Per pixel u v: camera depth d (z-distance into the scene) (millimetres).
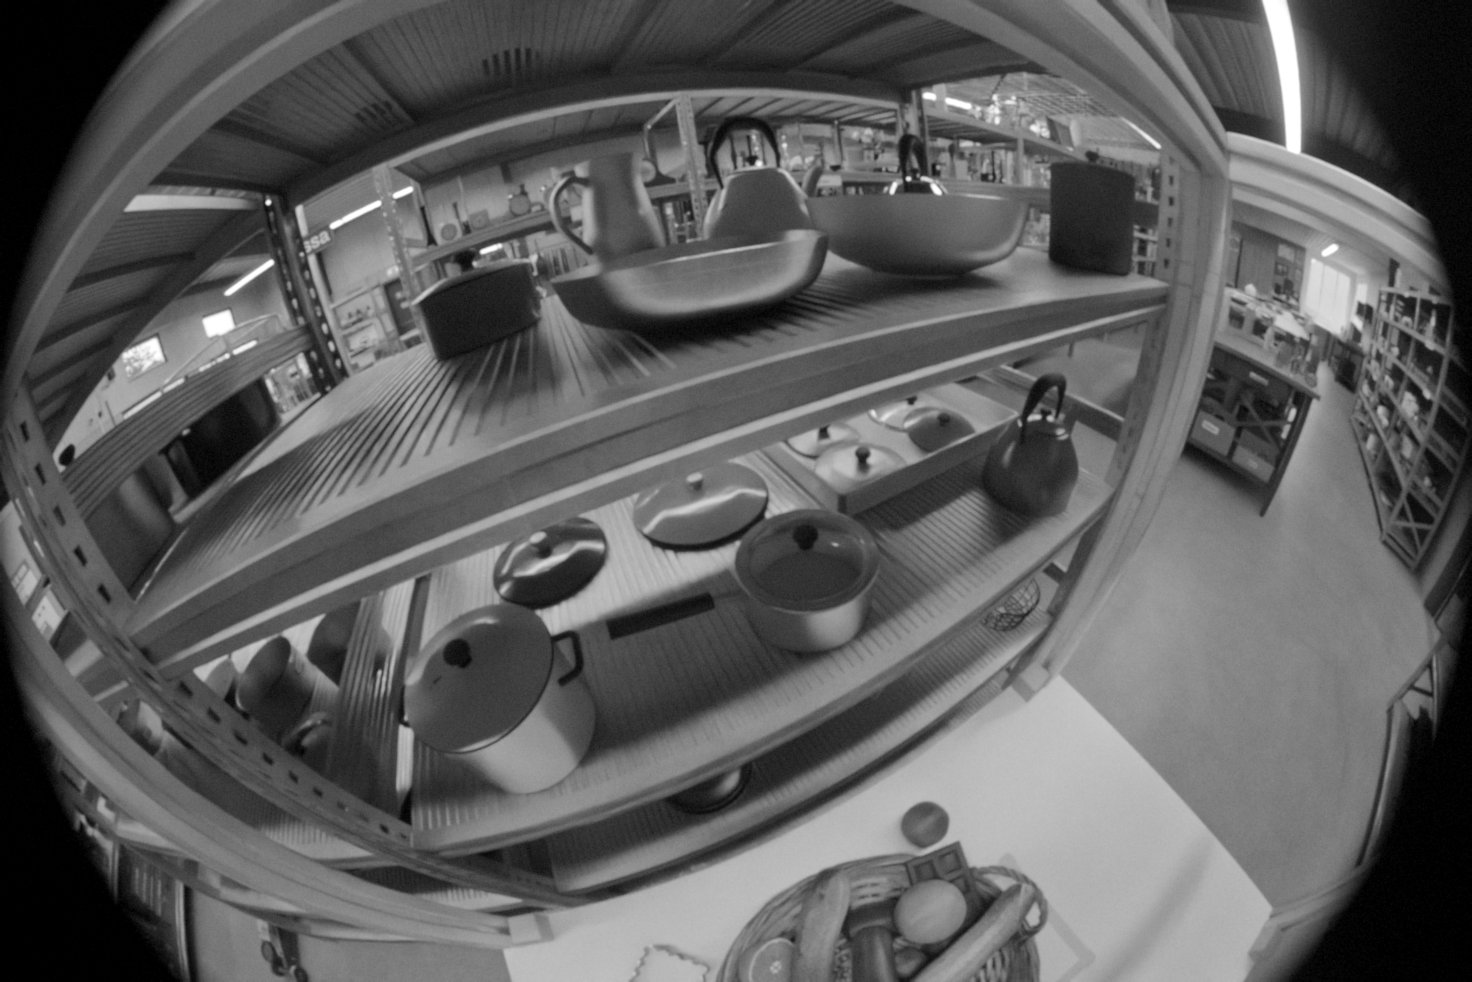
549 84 436
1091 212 373
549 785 368
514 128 1243
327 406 381
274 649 472
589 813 365
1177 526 1477
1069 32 53
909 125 704
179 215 155
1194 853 199
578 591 616
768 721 419
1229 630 961
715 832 604
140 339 2073
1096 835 295
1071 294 285
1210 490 1591
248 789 279
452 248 1257
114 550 102
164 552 158
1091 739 400
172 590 110
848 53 478
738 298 223
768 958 258
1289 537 1107
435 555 173
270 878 86
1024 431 567
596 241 505
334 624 526
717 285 212
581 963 278
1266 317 1206
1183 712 833
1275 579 994
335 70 167
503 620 403
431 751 400
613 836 604
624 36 356
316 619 602
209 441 278
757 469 822
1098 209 364
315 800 198
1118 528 338
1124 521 336
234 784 274
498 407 207
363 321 4240
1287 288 2317
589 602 595
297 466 221
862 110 1802
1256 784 471
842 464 743
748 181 495
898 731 709
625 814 642
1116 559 346
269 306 5924
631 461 199
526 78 403
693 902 349
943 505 656
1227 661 874
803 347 206
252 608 134
